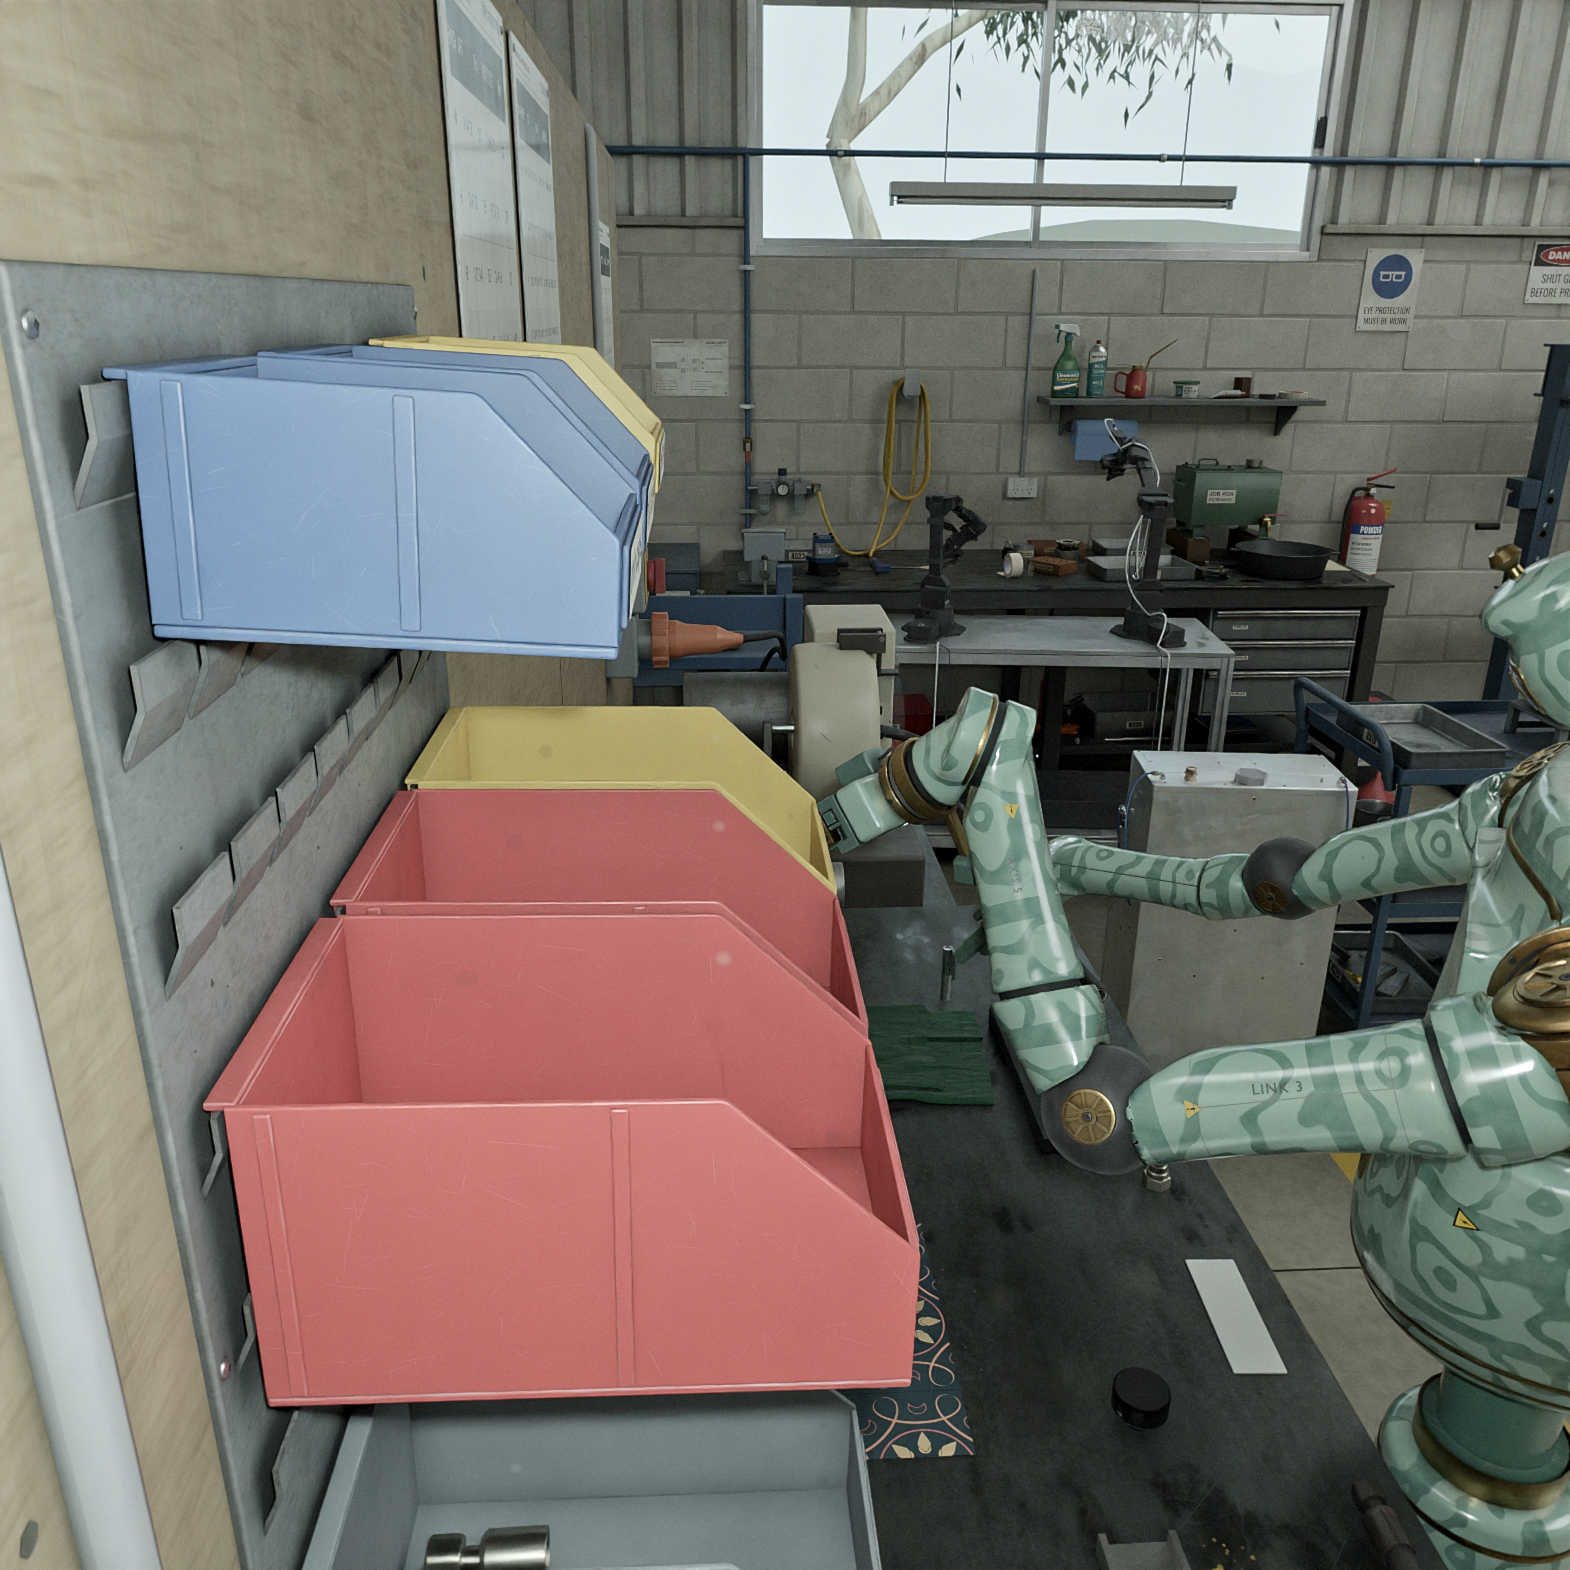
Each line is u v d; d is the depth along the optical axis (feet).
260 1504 1.532
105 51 1.216
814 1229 1.444
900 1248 1.461
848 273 15.840
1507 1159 2.592
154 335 1.285
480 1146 1.378
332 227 1.958
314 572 1.212
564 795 2.245
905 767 3.349
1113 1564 3.074
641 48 14.823
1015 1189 4.710
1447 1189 3.069
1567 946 2.701
